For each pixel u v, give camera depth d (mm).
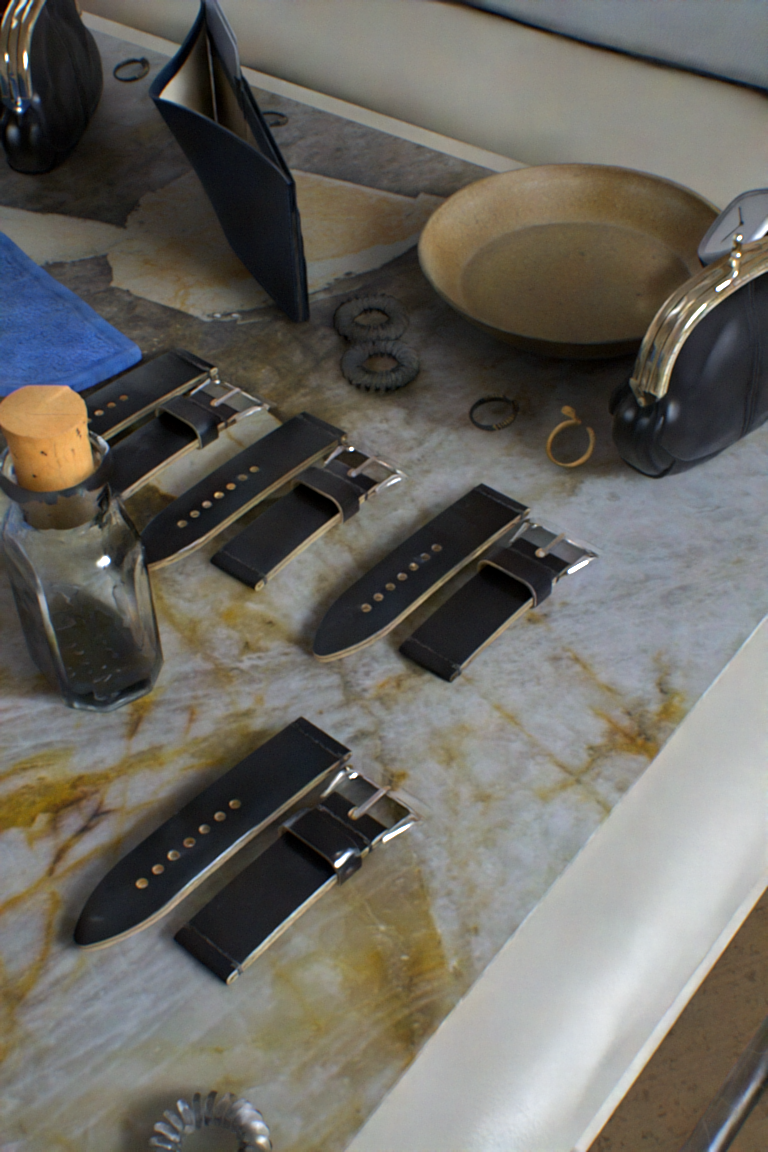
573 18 934
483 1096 470
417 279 764
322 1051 477
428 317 742
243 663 590
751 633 595
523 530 629
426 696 576
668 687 577
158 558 623
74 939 502
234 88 767
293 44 953
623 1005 500
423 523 642
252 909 506
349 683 581
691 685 577
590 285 751
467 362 717
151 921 507
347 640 589
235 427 688
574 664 586
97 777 553
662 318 609
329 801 536
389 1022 484
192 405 678
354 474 655
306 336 733
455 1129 463
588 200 789
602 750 557
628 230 782
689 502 647
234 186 738
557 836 531
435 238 755
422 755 557
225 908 507
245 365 719
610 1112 530
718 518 640
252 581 614
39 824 539
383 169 836
